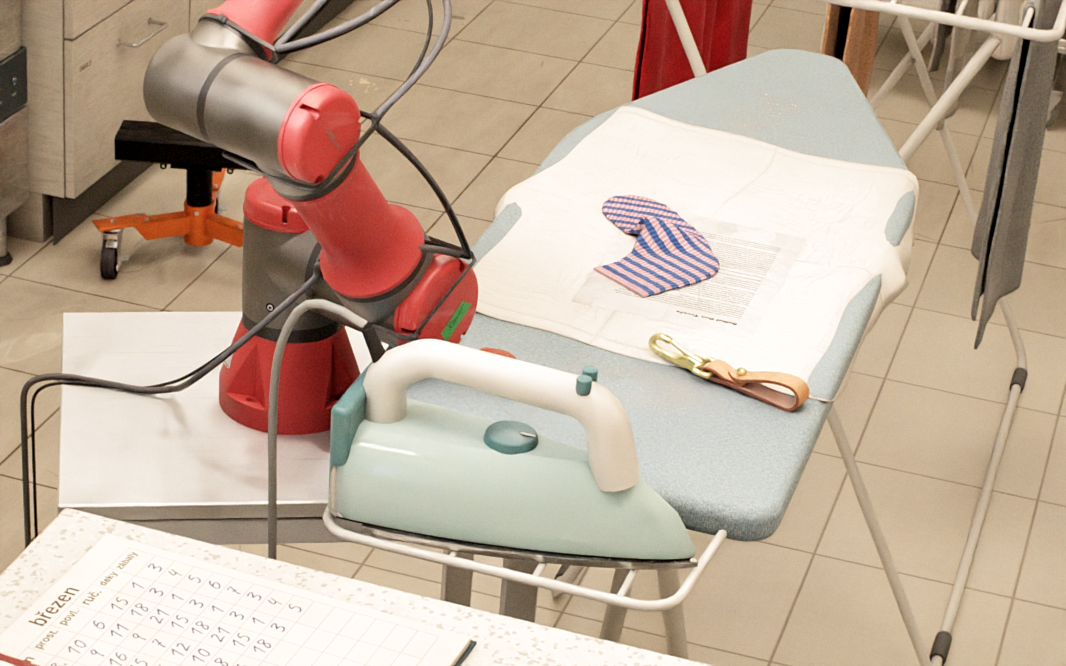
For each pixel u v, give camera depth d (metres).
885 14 5.708
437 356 1.782
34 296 4.056
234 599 1.709
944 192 4.753
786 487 1.892
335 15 5.399
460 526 1.795
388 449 1.796
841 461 3.751
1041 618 3.384
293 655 1.653
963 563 3.468
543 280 2.187
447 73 5.134
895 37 5.565
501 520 1.788
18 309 4.009
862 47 3.127
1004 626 3.359
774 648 3.272
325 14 5.335
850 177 2.451
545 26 5.446
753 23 5.573
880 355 4.090
